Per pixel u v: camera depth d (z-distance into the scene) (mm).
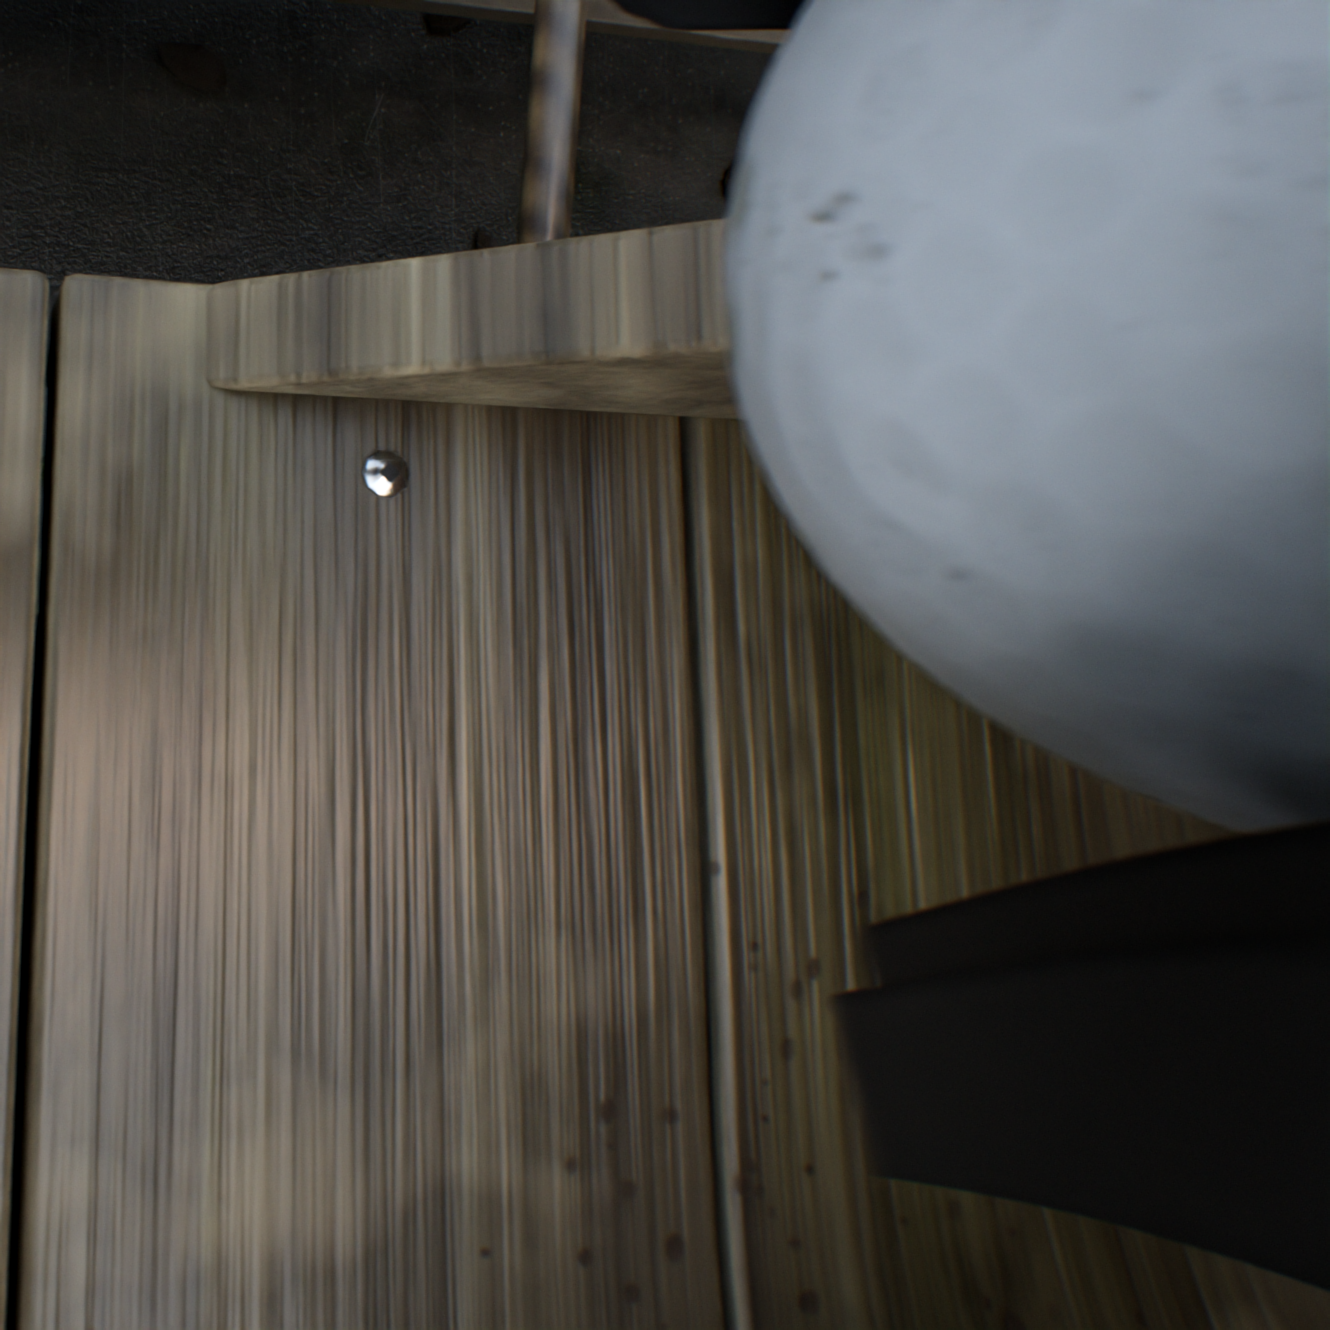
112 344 199
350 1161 187
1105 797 222
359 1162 187
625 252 173
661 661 209
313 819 194
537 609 206
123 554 194
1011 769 220
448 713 201
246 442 201
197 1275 180
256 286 199
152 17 1143
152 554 195
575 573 209
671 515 214
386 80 1181
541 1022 196
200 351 202
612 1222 193
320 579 200
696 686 213
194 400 200
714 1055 203
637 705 207
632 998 199
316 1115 187
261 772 193
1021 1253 206
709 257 168
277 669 196
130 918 186
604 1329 190
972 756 218
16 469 193
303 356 194
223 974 187
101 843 187
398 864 195
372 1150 187
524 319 178
